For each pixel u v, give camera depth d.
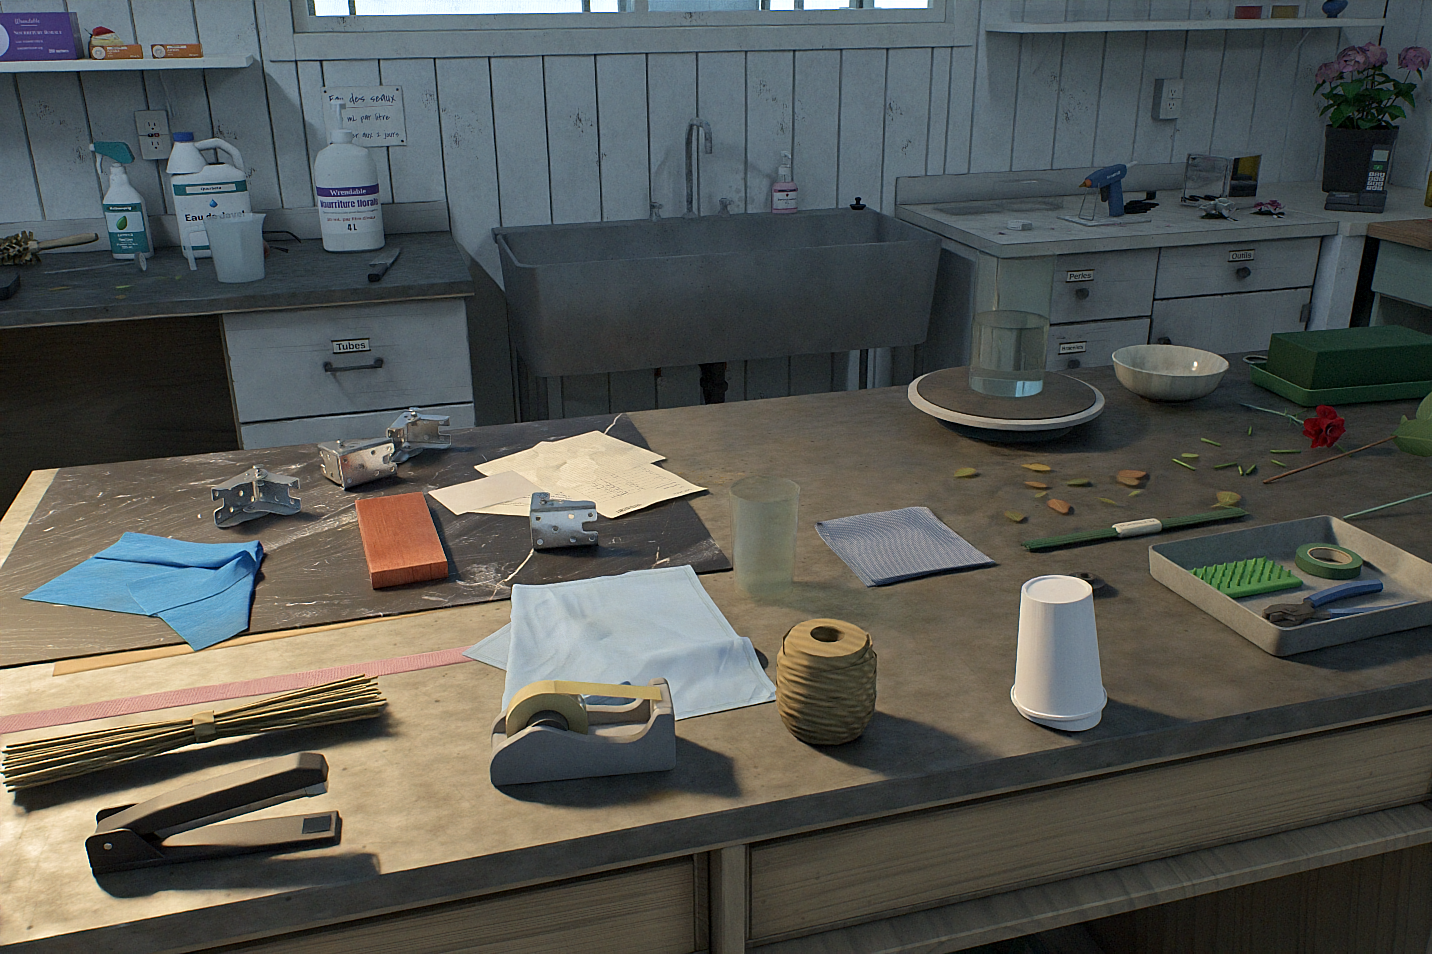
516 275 2.890
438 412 2.827
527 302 2.892
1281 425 1.766
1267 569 1.302
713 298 3.003
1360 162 3.656
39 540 1.419
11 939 0.822
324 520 1.466
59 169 2.988
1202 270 3.272
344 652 1.178
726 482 1.578
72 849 0.908
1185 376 1.791
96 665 1.158
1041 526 1.441
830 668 0.993
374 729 1.054
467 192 3.275
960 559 1.346
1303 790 1.170
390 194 3.223
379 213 3.013
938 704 1.083
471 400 2.840
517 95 3.223
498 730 1.009
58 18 2.696
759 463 1.641
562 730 0.970
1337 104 3.737
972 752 1.015
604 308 2.935
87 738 0.988
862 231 3.518
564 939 0.986
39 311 2.490
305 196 3.166
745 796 0.962
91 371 3.157
